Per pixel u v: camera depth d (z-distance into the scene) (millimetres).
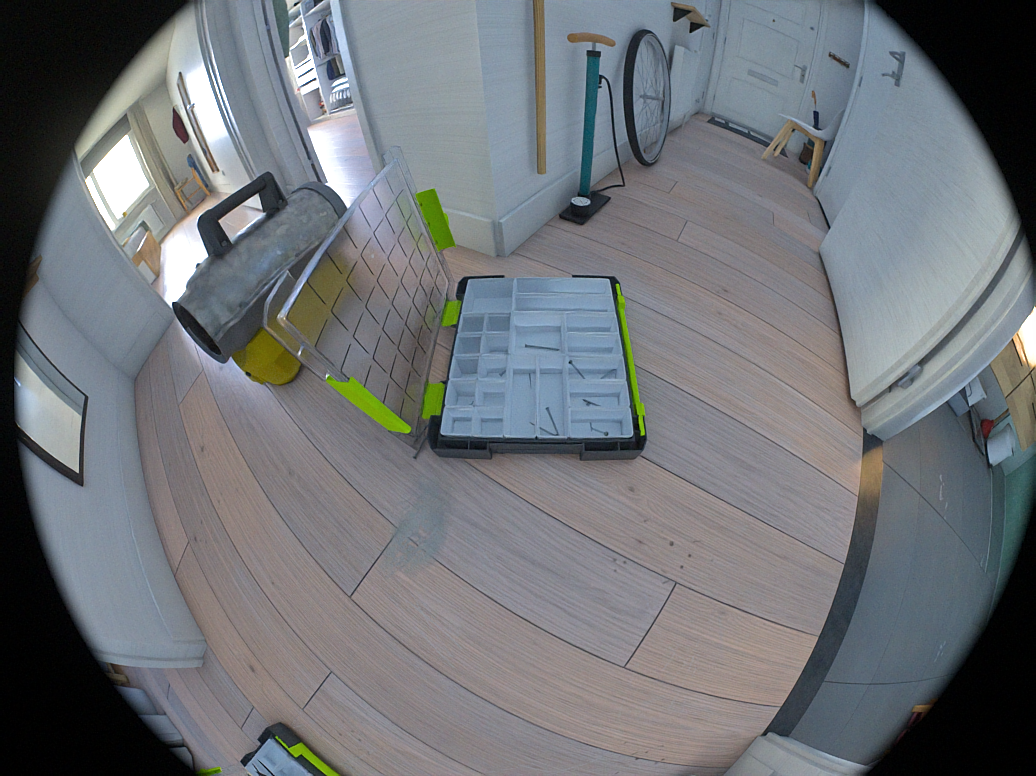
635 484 530
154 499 458
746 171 1311
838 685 211
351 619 405
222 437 579
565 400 561
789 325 708
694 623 394
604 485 532
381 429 593
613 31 548
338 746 234
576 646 397
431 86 457
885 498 425
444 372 655
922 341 311
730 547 456
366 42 365
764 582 411
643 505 510
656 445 564
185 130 1226
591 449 554
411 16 292
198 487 503
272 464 550
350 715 291
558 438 524
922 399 336
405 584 448
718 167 1280
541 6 310
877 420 491
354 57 411
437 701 335
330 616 403
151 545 343
